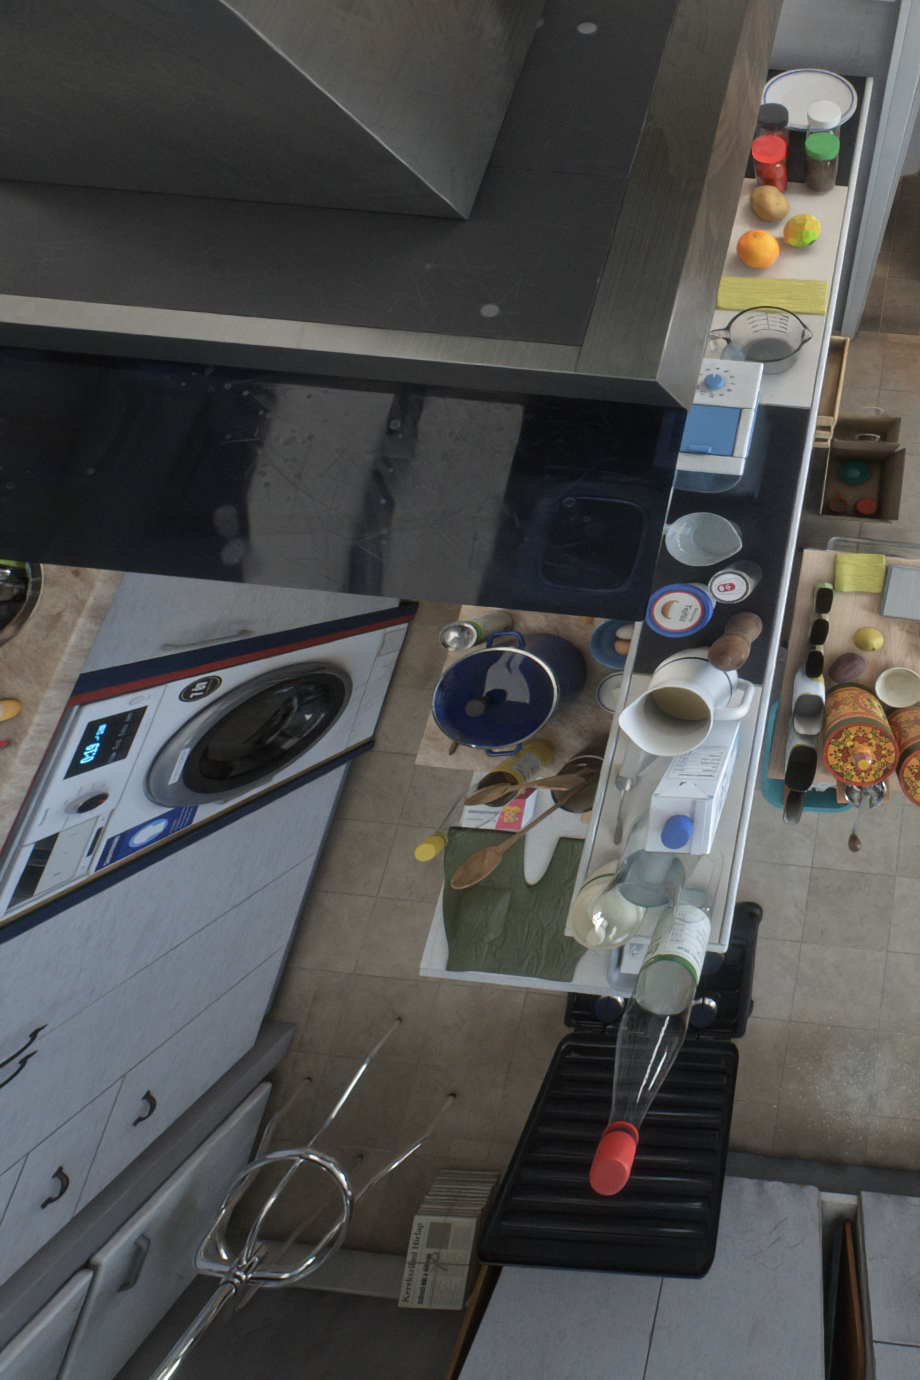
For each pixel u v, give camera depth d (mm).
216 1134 1367
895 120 941
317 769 1539
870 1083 1544
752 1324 1160
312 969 1600
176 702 1148
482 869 664
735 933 1546
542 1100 1353
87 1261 1143
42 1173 1046
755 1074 1548
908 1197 1406
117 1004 1127
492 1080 1540
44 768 967
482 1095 1532
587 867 607
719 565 684
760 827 1693
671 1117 1333
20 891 978
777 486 708
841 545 1899
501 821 896
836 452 1815
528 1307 1154
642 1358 1099
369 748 1721
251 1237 1165
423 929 1624
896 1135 1518
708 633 665
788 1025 1576
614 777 627
